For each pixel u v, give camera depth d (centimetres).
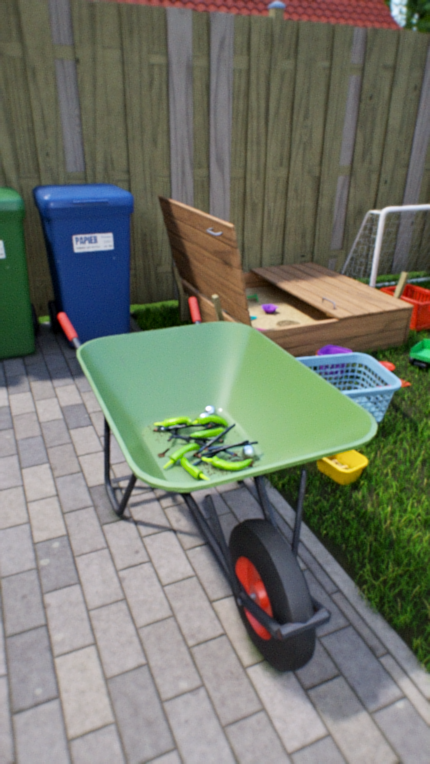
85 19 285.8
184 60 314.2
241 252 385.3
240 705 124.8
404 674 132.3
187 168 341.9
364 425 127.3
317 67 350.1
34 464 209.1
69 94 299.3
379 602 152.0
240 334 183.1
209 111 333.6
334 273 373.7
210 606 149.8
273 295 369.5
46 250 310.8
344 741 117.9
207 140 341.4
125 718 121.7
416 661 135.5
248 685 129.2
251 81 335.1
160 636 141.0
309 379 150.0
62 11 281.8
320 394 144.8
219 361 184.1
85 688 127.9
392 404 257.4
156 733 118.8
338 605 151.0
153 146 329.5
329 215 400.1
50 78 290.8
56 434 228.8
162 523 179.9
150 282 364.6
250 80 334.6
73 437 226.9
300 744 117.2
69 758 114.2
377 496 194.6
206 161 346.9
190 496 143.1
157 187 341.1
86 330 307.4
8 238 265.9
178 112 325.2
